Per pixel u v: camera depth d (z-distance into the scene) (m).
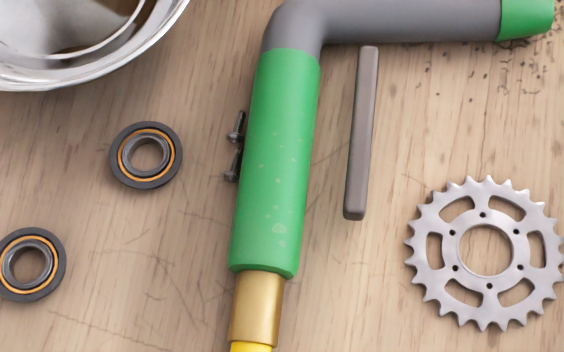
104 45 0.391
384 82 0.399
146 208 0.379
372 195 0.378
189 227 0.375
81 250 0.373
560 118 0.389
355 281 0.363
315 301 0.361
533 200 0.375
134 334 0.358
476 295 0.360
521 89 0.396
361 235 0.371
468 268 0.364
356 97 0.373
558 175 0.379
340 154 0.386
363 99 0.371
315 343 0.354
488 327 0.354
